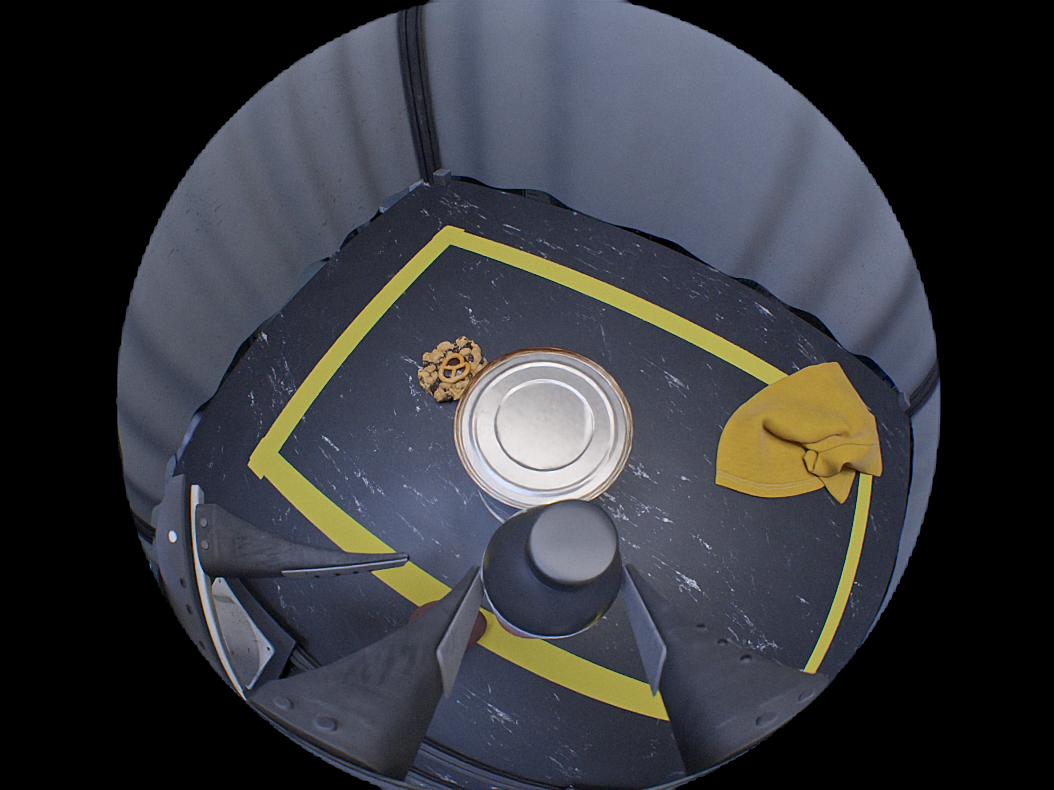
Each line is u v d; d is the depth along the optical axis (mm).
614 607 350
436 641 80
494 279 552
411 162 650
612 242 596
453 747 268
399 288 546
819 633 302
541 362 323
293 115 338
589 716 291
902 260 279
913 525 296
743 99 301
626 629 338
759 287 623
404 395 462
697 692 53
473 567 132
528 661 324
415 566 369
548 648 330
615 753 262
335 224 570
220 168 278
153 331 294
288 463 417
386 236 610
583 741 274
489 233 604
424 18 330
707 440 435
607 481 278
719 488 406
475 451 287
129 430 283
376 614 341
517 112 517
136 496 298
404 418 448
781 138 313
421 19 323
